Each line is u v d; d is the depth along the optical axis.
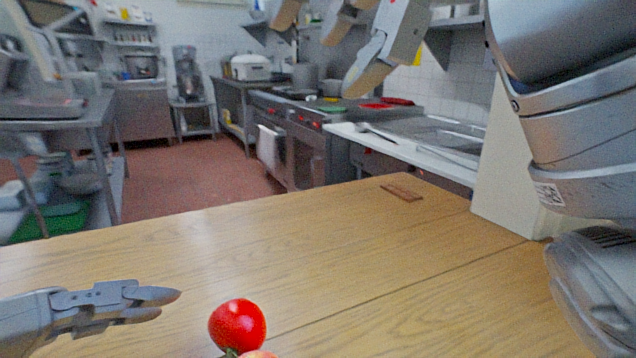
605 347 0.154
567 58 0.141
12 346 0.257
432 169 1.243
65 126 1.738
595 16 0.128
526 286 0.550
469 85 1.998
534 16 0.136
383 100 2.451
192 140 5.073
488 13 0.148
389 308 0.501
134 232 0.707
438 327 0.467
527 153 0.667
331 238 0.687
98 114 1.929
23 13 3.866
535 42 0.140
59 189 2.628
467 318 0.483
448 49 2.064
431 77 2.247
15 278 0.573
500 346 0.438
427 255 0.632
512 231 0.720
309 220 0.760
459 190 1.395
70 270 0.585
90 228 2.054
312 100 2.464
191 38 4.964
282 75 4.452
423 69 2.298
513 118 0.681
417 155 1.378
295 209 0.813
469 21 1.582
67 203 2.359
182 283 0.552
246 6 5.144
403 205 0.839
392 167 1.760
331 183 2.171
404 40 0.213
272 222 0.750
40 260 0.615
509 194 0.716
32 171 3.717
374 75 0.236
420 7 0.207
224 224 0.741
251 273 0.577
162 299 0.326
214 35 5.091
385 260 0.616
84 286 0.545
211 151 4.524
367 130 1.766
